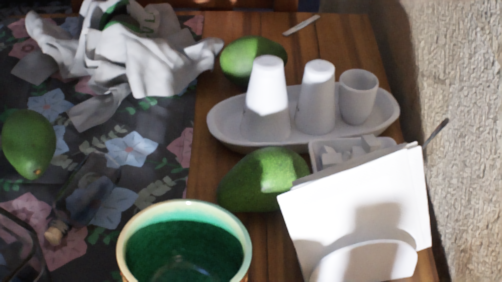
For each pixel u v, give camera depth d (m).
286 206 0.494
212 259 0.525
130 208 0.600
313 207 0.500
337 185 0.495
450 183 0.587
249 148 0.646
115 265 0.547
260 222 0.592
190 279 0.518
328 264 0.508
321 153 0.617
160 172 0.638
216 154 0.661
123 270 0.448
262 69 0.623
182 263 0.528
